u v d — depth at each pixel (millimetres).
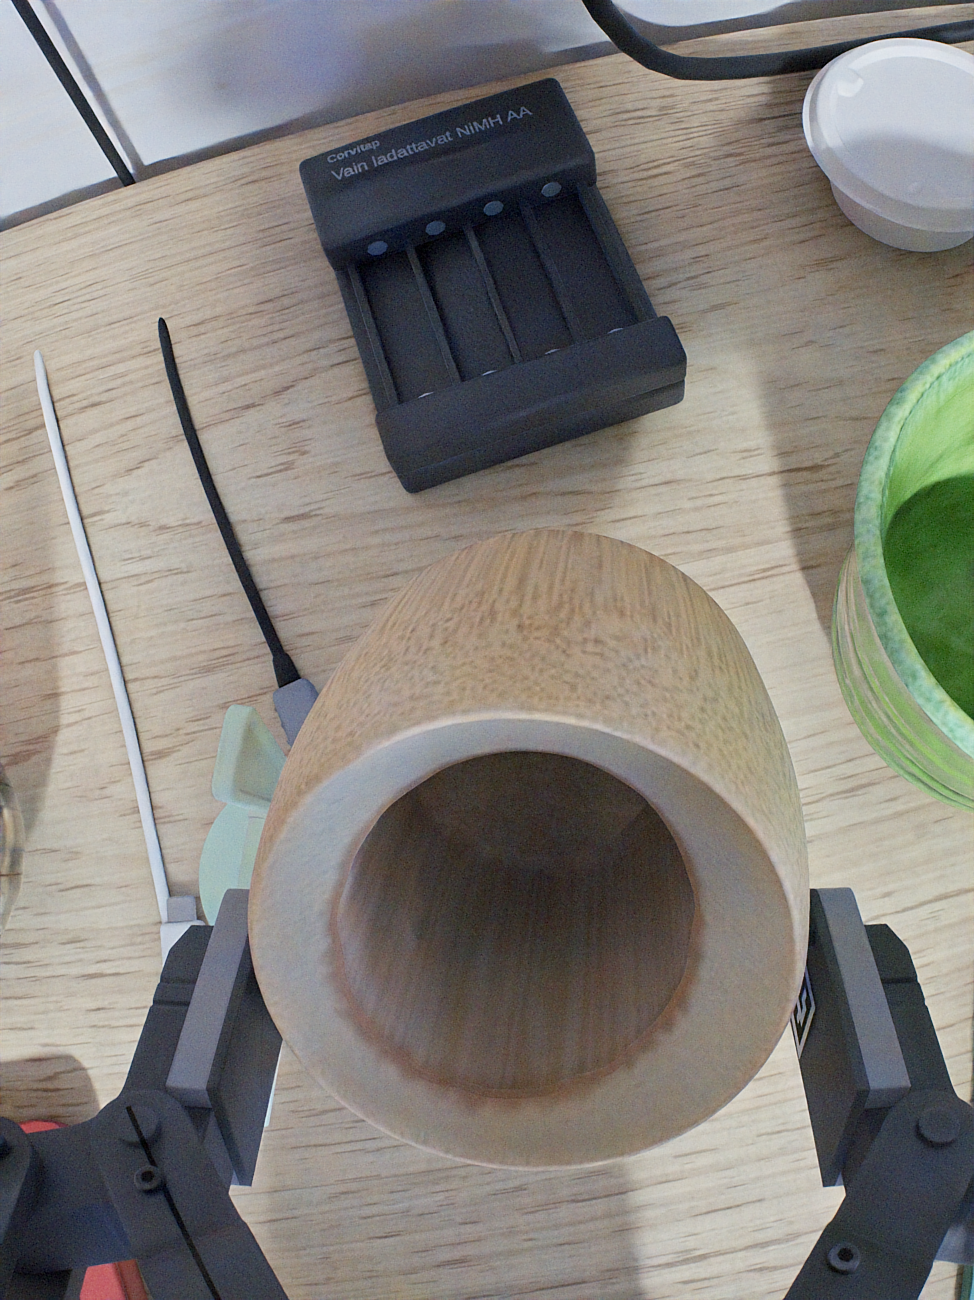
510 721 119
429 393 285
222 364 326
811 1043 140
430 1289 247
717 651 147
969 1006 247
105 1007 279
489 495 301
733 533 288
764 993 128
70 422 329
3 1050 279
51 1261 114
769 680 276
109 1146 112
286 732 284
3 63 307
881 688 210
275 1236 256
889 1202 103
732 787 118
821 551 283
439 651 132
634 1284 241
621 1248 244
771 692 276
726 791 117
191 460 319
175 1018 135
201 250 340
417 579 178
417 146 302
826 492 287
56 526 320
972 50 321
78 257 348
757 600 282
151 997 278
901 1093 118
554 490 299
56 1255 114
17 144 344
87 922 286
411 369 300
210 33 320
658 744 117
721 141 323
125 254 345
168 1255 97
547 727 121
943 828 260
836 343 299
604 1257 244
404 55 348
